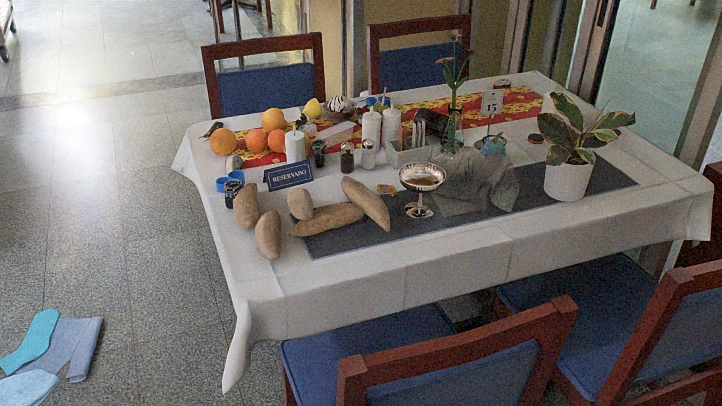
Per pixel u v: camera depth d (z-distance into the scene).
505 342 0.993
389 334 1.501
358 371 0.903
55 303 2.274
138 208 2.784
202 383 1.975
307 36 2.106
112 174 3.023
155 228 2.660
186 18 5.027
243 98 2.121
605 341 1.481
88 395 1.934
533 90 2.048
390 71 2.278
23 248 2.541
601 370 1.410
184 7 5.273
